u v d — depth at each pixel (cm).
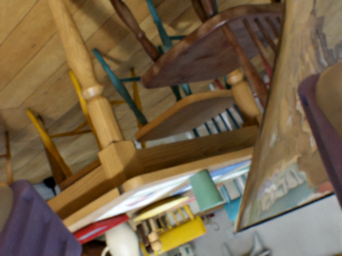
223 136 183.1
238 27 151.1
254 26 155.7
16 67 227.9
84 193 161.0
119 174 148.0
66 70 251.4
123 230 202.3
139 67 286.3
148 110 372.6
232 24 145.4
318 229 389.3
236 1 256.3
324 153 5.8
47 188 452.0
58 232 7.8
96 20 216.8
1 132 295.6
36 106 279.6
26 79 243.2
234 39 140.3
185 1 233.6
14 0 180.7
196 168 150.8
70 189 165.3
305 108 6.5
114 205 150.8
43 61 232.7
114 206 152.8
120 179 148.0
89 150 411.7
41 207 7.6
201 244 464.5
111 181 150.6
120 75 286.0
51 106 288.3
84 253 216.6
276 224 412.0
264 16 149.2
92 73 156.3
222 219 446.1
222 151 179.3
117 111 345.3
